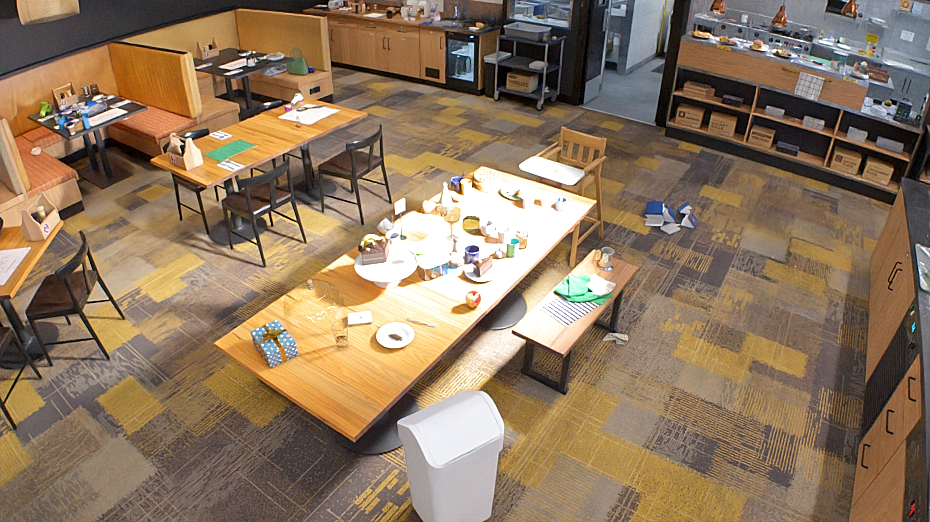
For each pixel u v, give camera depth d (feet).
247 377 10.801
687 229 15.960
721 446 9.689
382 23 25.709
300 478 8.978
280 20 23.158
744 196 17.865
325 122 15.552
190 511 8.266
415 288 9.376
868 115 16.997
